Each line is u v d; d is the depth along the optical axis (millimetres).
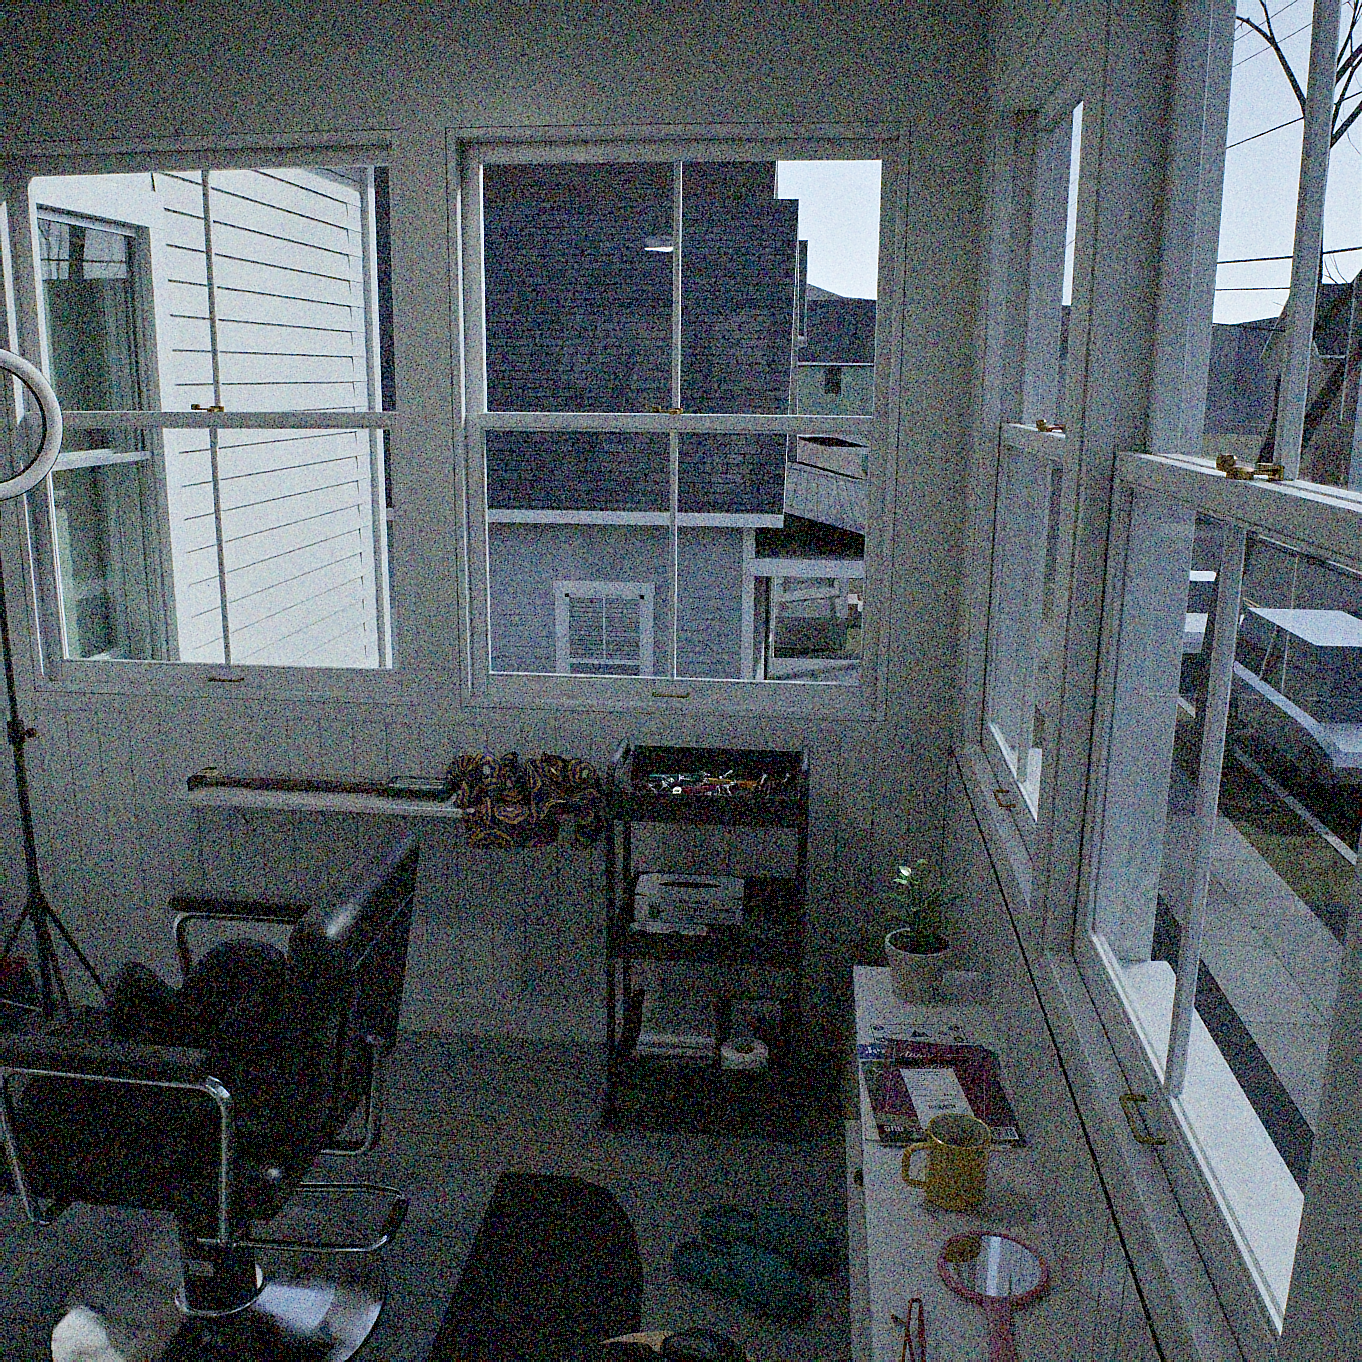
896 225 2721
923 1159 1739
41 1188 1946
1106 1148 1324
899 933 2240
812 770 2996
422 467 2939
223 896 2377
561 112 2729
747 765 2917
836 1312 2266
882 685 2940
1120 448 1579
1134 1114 1336
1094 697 1652
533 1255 2398
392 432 2969
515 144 2826
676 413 2890
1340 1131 749
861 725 2962
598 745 3039
